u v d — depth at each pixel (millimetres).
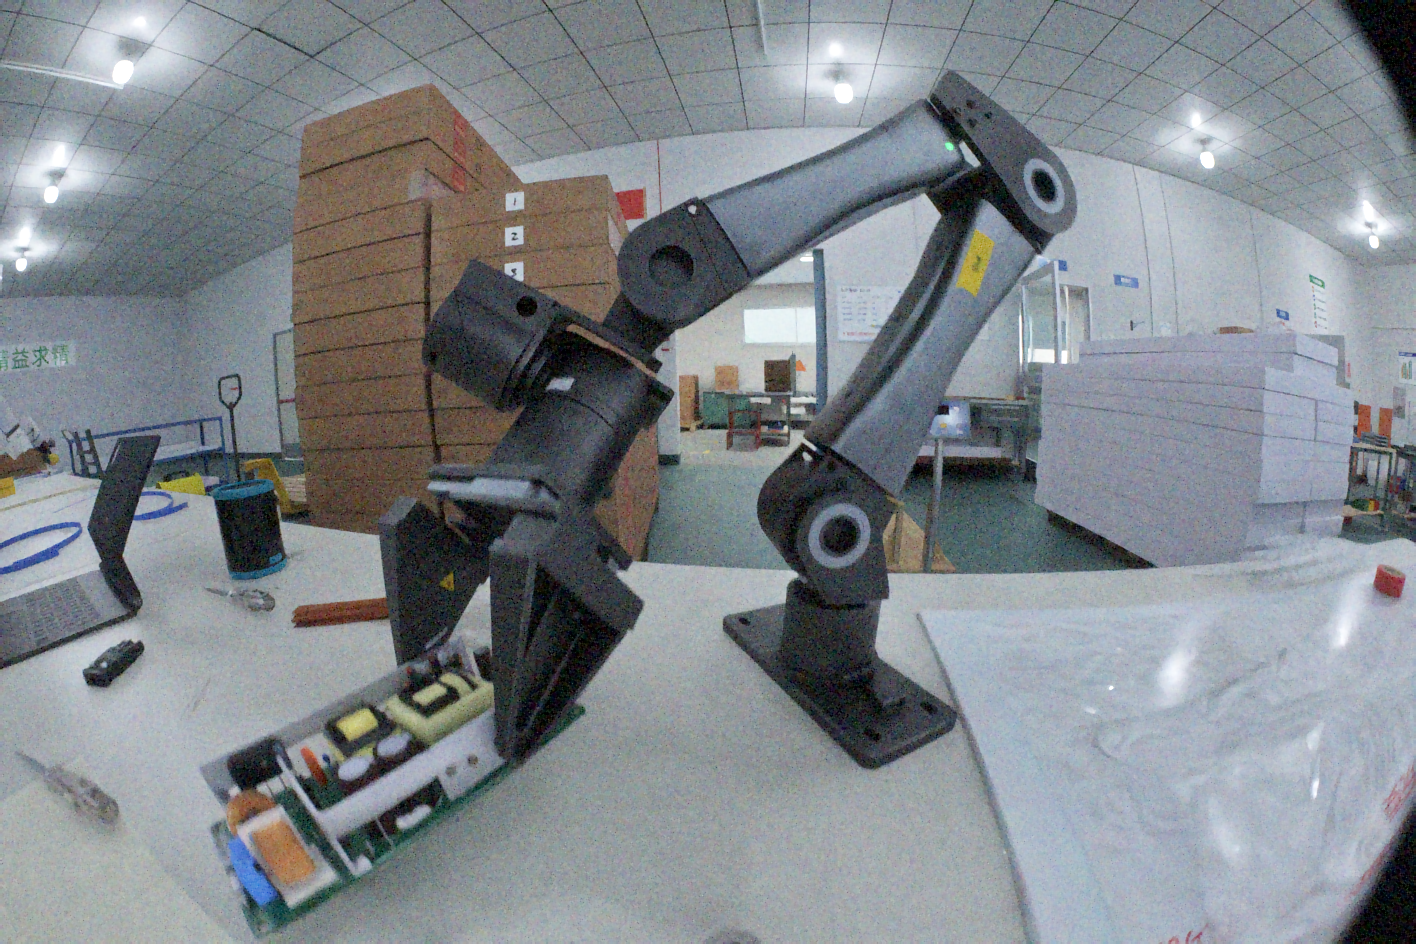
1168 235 3184
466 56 2982
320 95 3029
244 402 7505
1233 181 2280
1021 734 206
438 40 2704
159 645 309
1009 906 113
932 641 327
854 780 212
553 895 157
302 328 1556
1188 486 1348
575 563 181
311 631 375
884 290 4461
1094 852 114
